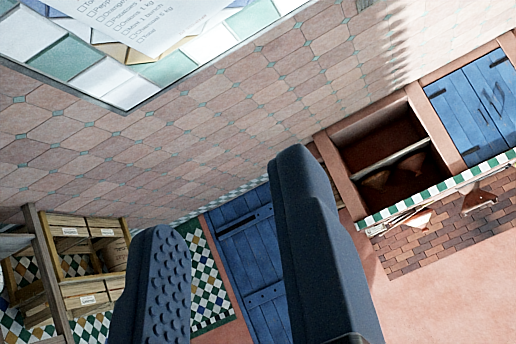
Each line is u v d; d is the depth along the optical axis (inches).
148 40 16.61
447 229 147.10
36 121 73.97
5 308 106.78
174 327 4.85
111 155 96.77
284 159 4.71
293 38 83.34
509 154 122.46
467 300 142.77
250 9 17.53
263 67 88.79
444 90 130.96
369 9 85.08
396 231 151.92
